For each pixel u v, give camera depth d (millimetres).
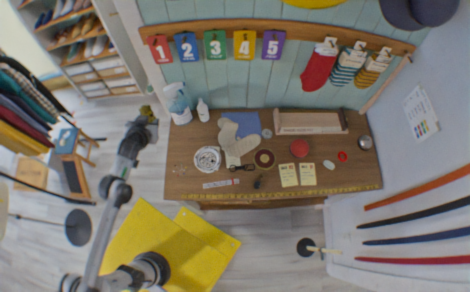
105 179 413
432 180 591
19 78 767
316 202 1493
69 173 1546
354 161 938
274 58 684
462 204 404
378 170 920
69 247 1483
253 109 1037
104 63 1612
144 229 797
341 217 1368
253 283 1458
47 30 1229
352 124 1016
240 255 1546
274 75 832
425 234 553
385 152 909
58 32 1366
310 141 975
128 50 1658
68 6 1045
